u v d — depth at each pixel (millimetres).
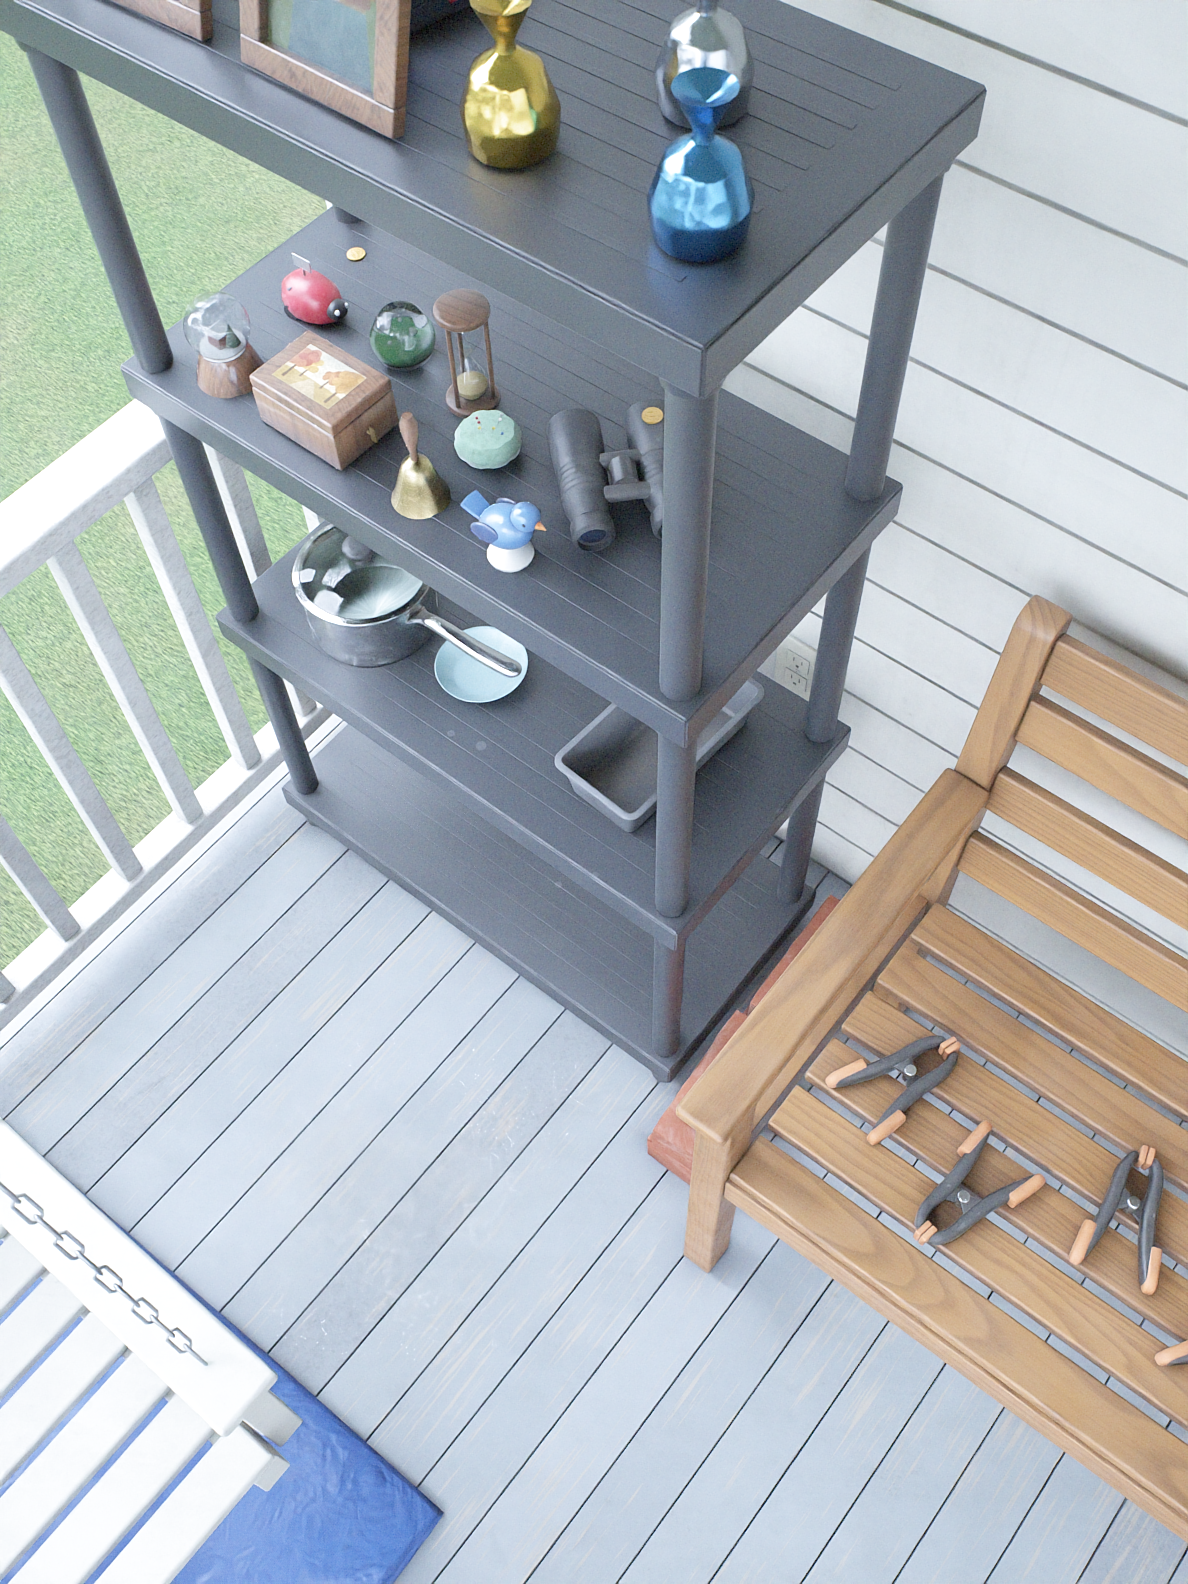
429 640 1949
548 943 2199
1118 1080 2171
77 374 2990
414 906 2349
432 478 1466
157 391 1593
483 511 1423
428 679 1917
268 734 2368
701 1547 1869
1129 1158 1653
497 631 1929
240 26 1136
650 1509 1893
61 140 1365
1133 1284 1604
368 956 2307
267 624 1970
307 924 2338
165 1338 1313
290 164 1135
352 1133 2161
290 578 2010
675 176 980
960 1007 1776
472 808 1860
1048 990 1784
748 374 1667
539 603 1425
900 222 1207
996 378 1439
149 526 1853
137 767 2498
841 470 1503
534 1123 2162
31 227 3233
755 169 1075
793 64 1140
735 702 1857
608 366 1587
